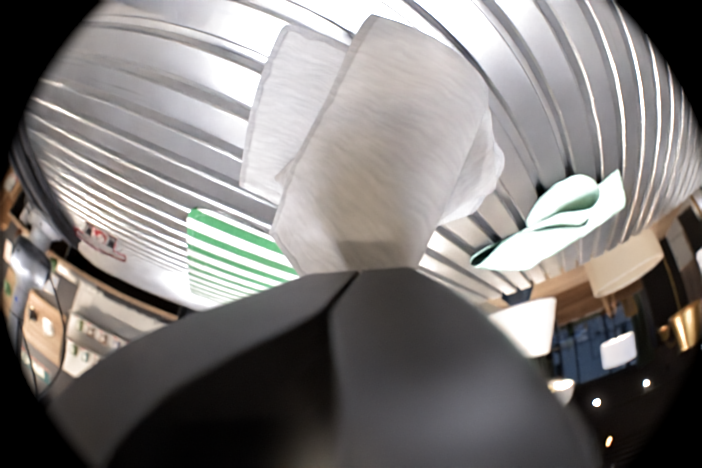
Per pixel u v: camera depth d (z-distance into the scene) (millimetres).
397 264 64
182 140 103
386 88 69
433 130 60
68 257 673
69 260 690
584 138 81
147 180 128
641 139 55
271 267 252
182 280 352
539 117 82
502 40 52
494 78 71
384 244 63
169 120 93
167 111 82
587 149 87
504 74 67
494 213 158
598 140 78
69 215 157
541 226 159
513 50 60
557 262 231
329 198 76
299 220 97
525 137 96
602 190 109
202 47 56
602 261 358
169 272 325
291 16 58
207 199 155
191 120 92
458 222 171
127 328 1106
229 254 229
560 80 58
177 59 56
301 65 74
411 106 64
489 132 91
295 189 97
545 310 467
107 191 130
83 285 829
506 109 87
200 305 552
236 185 146
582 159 95
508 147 104
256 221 180
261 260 237
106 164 101
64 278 720
